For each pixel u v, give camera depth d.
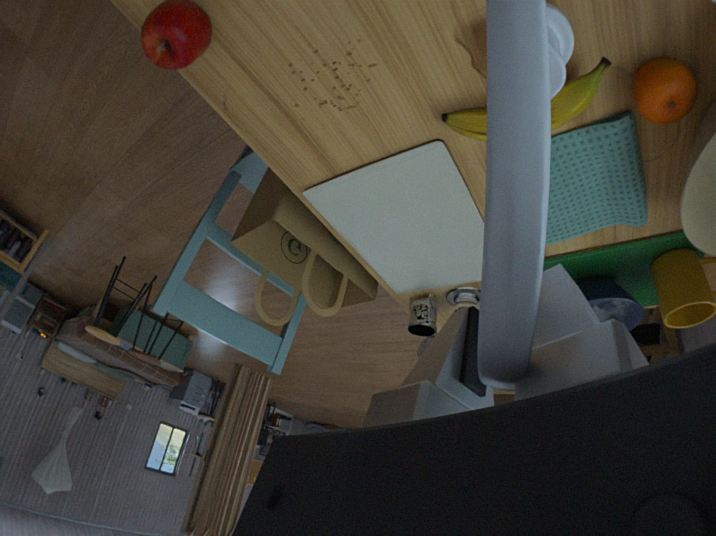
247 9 0.287
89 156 1.601
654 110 0.245
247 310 2.918
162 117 1.327
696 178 0.298
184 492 5.610
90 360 4.361
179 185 1.696
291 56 0.327
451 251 0.539
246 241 0.743
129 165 1.620
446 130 0.371
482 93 0.324
